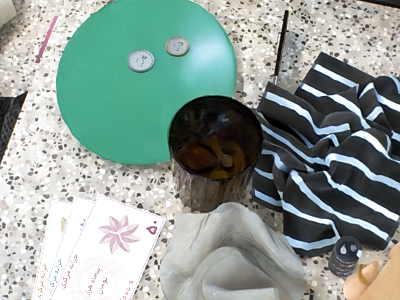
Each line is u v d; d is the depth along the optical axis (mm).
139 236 756
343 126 793
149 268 744
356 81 848
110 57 855
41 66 852
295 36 877
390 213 774
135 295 731
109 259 744
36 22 1128
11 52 1102
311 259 752
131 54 855
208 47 862
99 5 893
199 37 869
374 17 894
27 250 750
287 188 757
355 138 765
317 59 861
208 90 837
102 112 822
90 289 730
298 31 882
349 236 720
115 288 731
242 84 845
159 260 748
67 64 840
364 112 812
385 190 775
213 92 834
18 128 814
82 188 783
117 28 874
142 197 780
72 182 786
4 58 1097
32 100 831
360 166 776
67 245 751
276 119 801
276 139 801
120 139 807
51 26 1124
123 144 802
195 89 838
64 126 816
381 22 890
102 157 784
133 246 751
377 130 775
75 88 832
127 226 761
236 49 867
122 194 781
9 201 774
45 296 725
